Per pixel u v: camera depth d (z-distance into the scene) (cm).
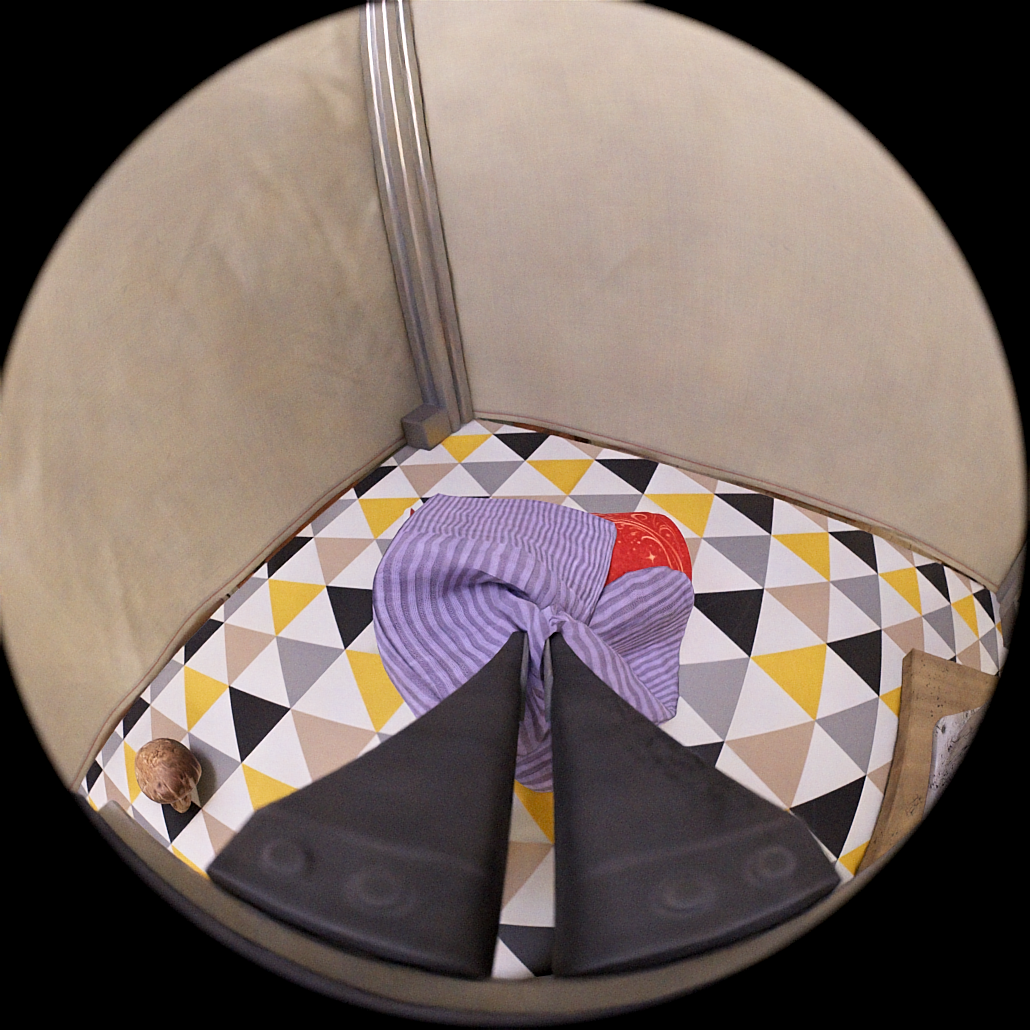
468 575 11.0
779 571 18.3
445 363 29.3
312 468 26.0
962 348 7.6
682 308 19.5
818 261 12.6
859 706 11.0
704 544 20.7
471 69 13.1
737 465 23.7
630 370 24.4
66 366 8.2
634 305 21.3
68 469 10.0
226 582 21.5
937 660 9.2
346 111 14.4
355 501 27.6
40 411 7.2
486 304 27.2
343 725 15.0
